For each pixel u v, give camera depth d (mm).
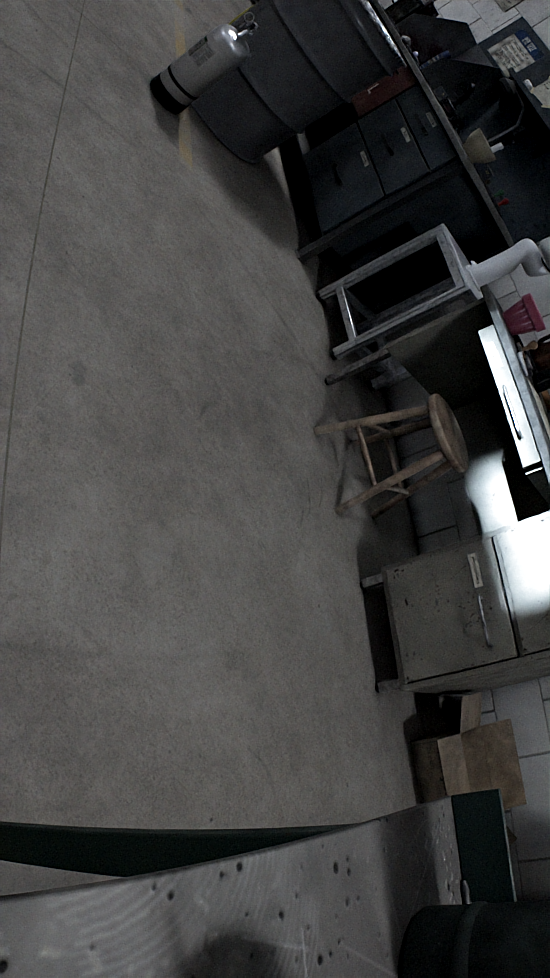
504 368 1969
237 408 1887
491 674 1834
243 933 175
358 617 2072
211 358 1863
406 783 1974
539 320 1995
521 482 2485
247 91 2377
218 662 1434
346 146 2799
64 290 1423
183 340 1771
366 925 227
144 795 1126
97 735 1094
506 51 3123
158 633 1312
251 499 1780
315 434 2273
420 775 2041
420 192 2470
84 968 130
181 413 1645
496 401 2653
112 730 1125
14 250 1324
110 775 1083
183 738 1262
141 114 2057
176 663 1324
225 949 167
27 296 1315
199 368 1790
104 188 1702
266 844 352
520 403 1902
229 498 1694
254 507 1779
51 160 1538
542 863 2016
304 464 2120
